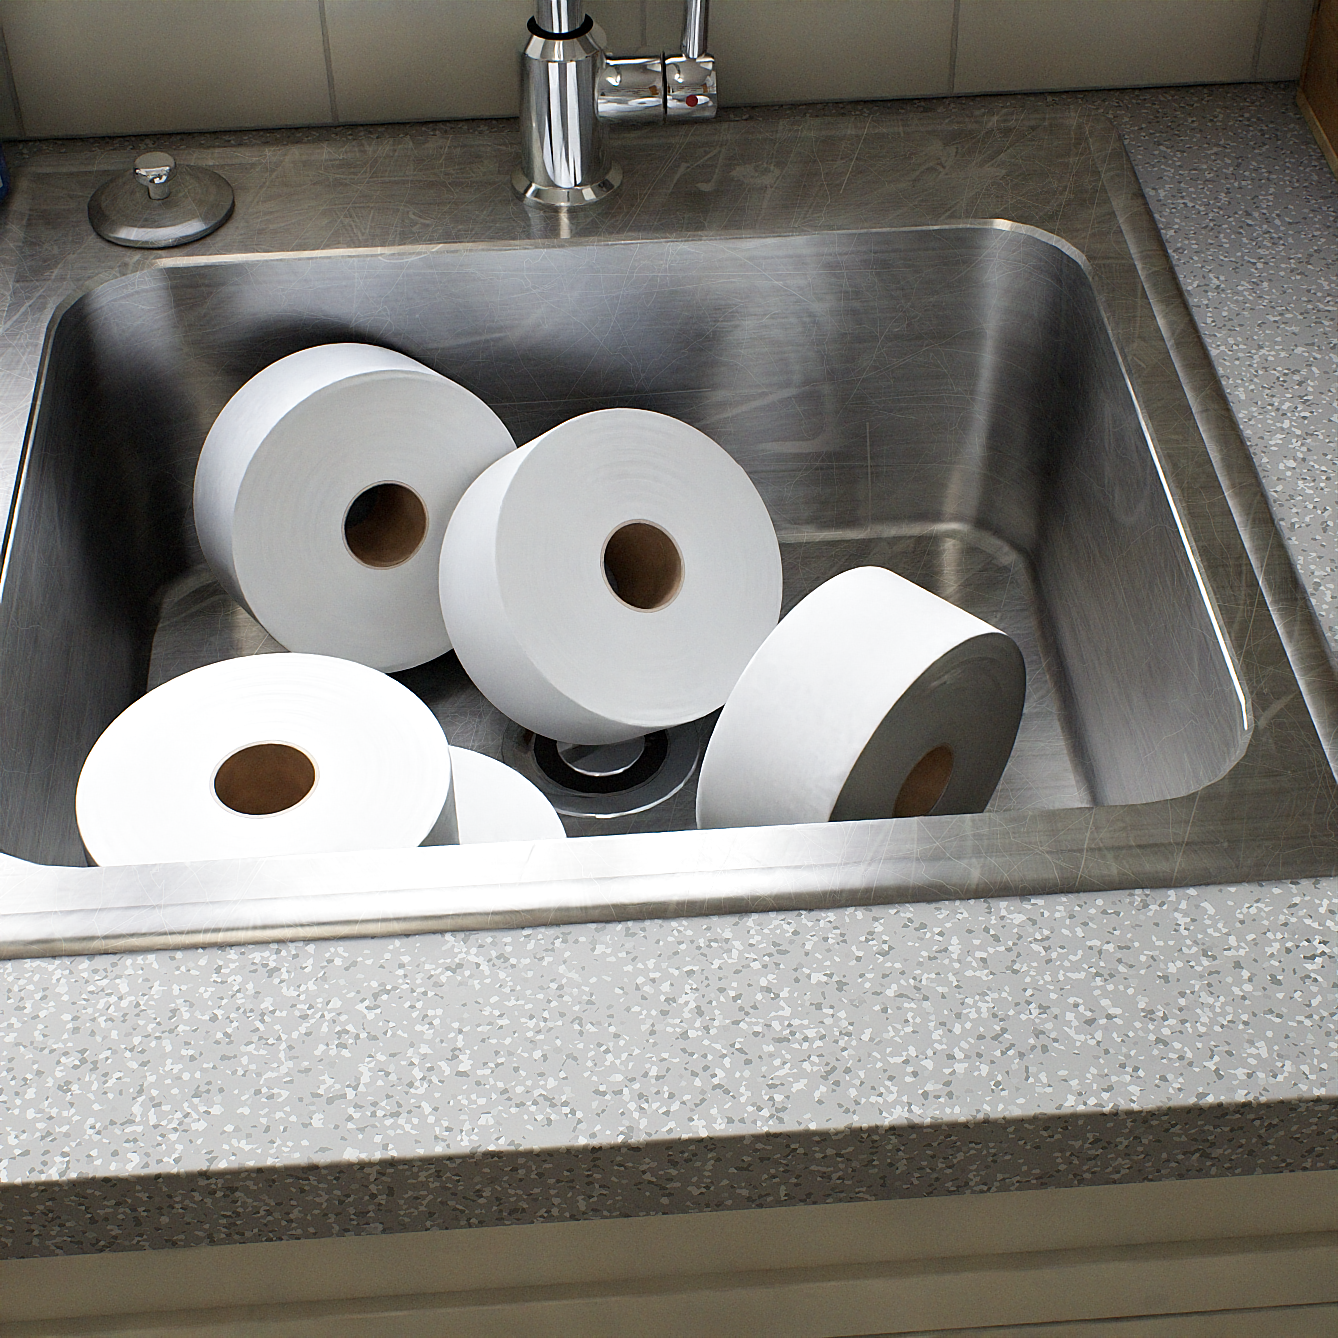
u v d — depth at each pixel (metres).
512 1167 0.737
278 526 1.059
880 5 1.155
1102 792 1.059
